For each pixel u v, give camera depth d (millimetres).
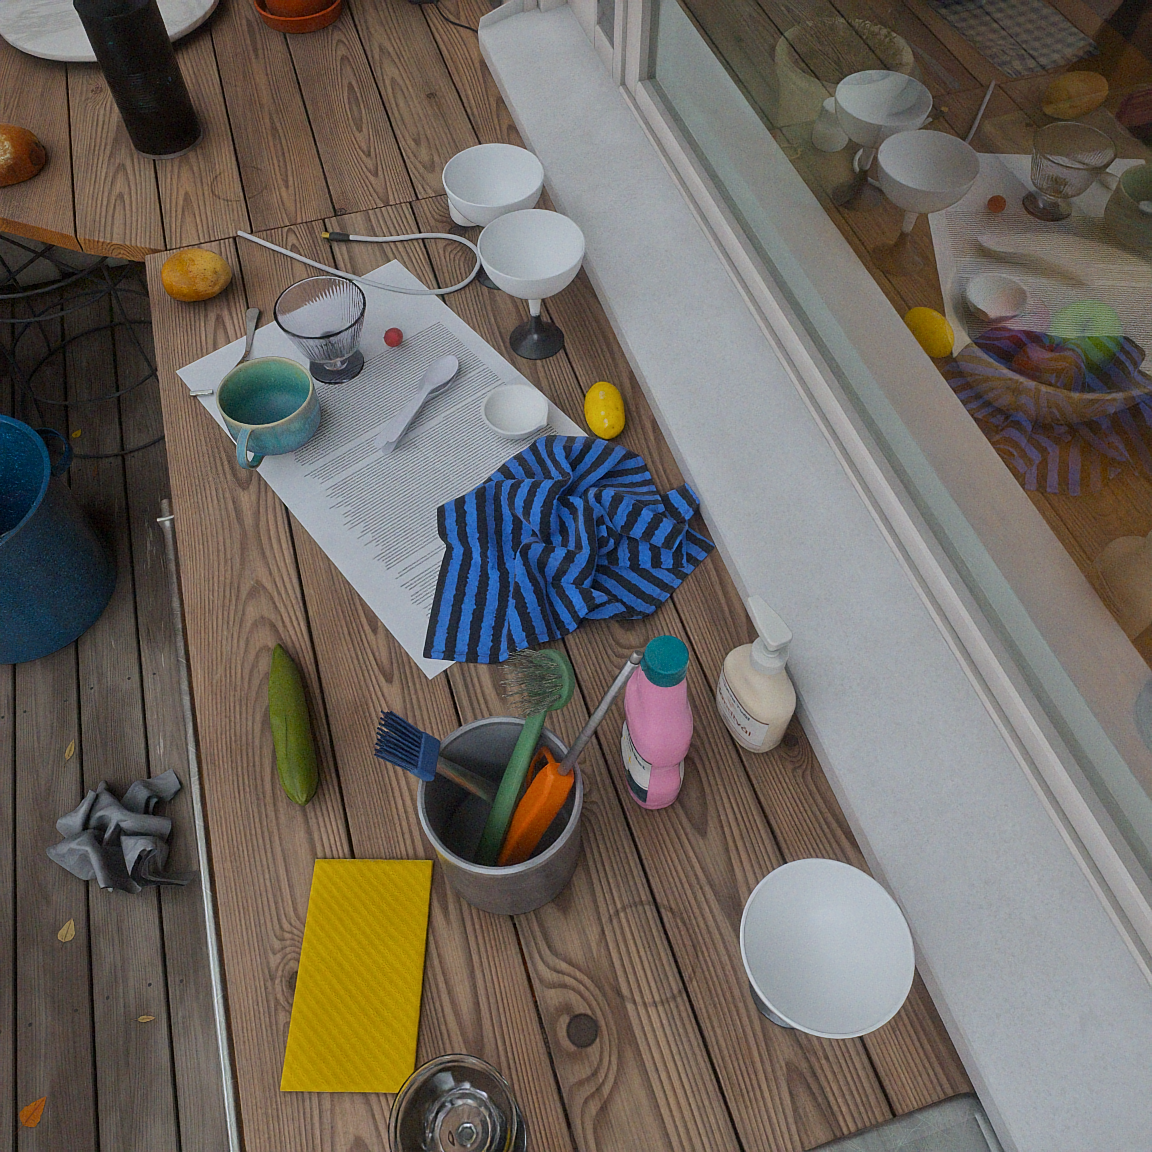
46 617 1923
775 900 731
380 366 1184
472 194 1203
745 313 1109
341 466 1101
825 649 899
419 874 848
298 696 915
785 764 905
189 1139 1533
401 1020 785
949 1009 746
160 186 1378
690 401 1068
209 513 1068
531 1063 773
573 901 840
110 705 1939
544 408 1106
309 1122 752
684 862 857
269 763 911
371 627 988
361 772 905
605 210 1240
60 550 1877
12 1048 1607
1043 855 778
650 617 992
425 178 1382
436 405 1149
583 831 873
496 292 1254
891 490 925
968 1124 745
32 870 1763
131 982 1659
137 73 1308
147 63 1304
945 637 876
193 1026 1621
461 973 810
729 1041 780
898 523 921
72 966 1674
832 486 979
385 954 813
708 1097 759
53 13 1569
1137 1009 716
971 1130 743
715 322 1113
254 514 1066
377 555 1035
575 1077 767
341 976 804
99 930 1706
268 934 828
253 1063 775
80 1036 1615
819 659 896
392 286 1251
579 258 1071
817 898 737
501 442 1117
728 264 1144
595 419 1100
